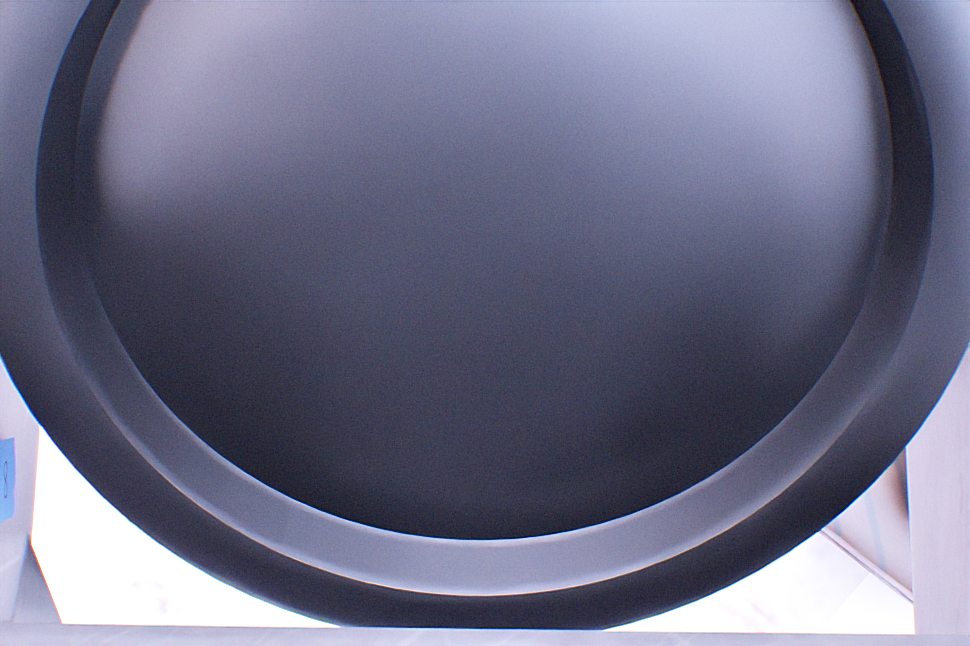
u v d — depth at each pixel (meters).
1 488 0.118
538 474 0.110
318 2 0.094
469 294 0.102
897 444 0.107
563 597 0.113
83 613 0.365
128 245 0.103
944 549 0.119
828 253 0.104
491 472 0.110
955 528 0.116
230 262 0.101
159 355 0.107
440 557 0.115
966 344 0.104
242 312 0.103
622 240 0.100
